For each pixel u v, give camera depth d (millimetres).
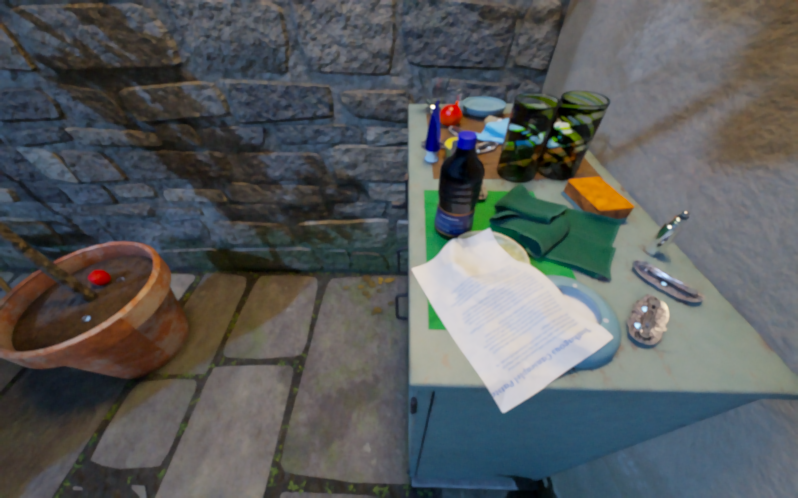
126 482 977
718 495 399
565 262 414
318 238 1422
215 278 1595
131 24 827
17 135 1079
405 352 1282
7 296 1014
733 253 383
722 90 398
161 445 1049
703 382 305
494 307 352
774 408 339
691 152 441
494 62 871
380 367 1236
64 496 954
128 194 1264
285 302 1476
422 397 377
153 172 1178
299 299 1488
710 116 414
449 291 377
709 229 414
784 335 331
